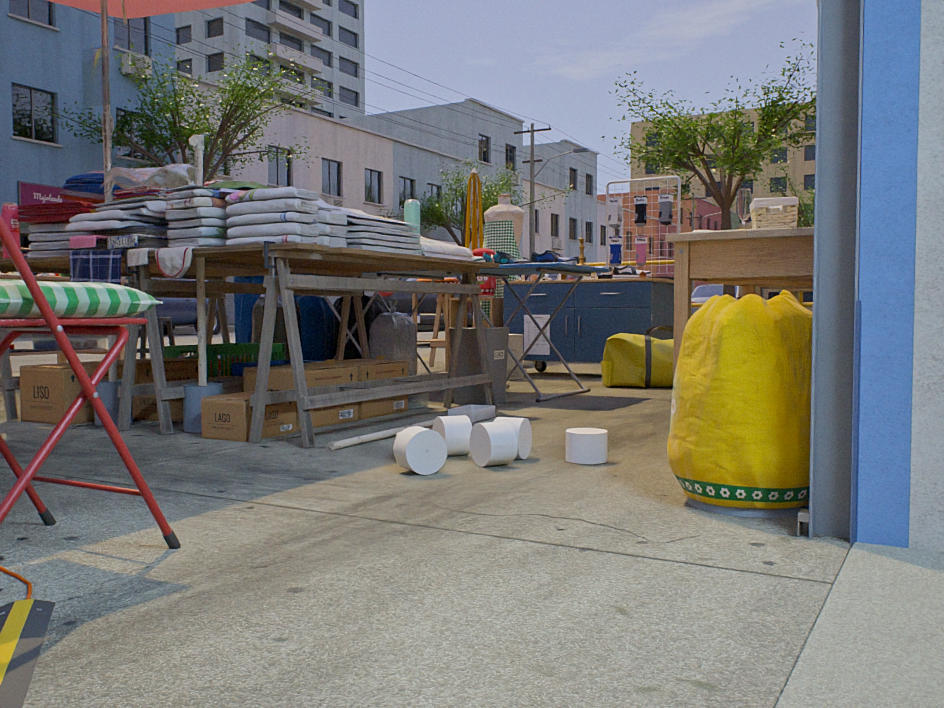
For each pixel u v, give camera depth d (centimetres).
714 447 200.9
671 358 547.7
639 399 479.5
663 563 165.0
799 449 196.1
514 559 168.0
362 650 122.8
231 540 182.8
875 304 174.4
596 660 118.9
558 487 237.4
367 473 259.3
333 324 574.5
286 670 115.9
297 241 305.2
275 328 518.8
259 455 293.1
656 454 292.4
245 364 449.8
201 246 324.4
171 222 331.2
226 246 322.1
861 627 129.4
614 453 294.8
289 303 309.0
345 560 167.7
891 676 111.9
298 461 280.9
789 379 196.3
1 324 147.8
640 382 551.2
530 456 289.2
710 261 302.8
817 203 179.5
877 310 174.2
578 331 631.2
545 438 330.8
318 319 560.1
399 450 256.7
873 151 173.3
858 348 176.3
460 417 289.3
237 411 325.0
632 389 542.7
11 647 121.4
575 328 636.2
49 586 152.2
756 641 125.6
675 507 212.5
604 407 439.3
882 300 173.7
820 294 183.9
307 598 145.3
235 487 238.9
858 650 120.6
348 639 126.9
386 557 169.7
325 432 349.7
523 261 500.2
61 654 121.7
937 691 107.5
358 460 282.4
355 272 463.9
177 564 165.4
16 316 151.3
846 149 180.2
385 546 177.7
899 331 172.4
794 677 111.7
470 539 183.0
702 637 127.2
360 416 391.6
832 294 182.8
